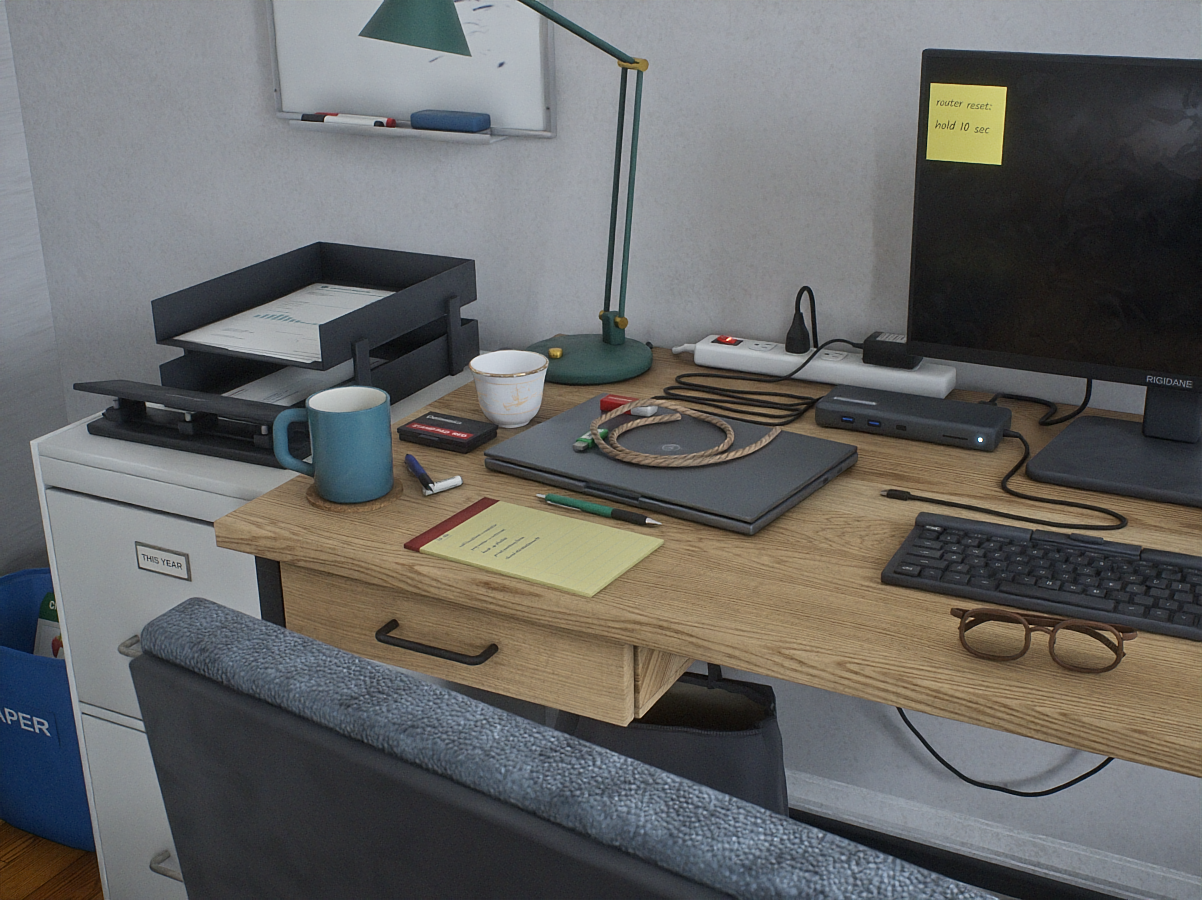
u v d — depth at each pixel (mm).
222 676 713
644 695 1390
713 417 1660
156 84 2291
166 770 755
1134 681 1183
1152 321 1529
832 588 1340
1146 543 1413
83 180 2426
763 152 1876
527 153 2032
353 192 2186
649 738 1758
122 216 2411
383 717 661
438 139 2012
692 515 1470
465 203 2103
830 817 2132
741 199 1910
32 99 2420
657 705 1891
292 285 2114
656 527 1466
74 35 2336
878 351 1794
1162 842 1926
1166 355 1534
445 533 1453
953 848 2054
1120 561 1345
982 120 1543
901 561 1353
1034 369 1602
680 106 1907
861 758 2096
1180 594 1283
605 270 2034
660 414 1694
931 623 1277
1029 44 1689
